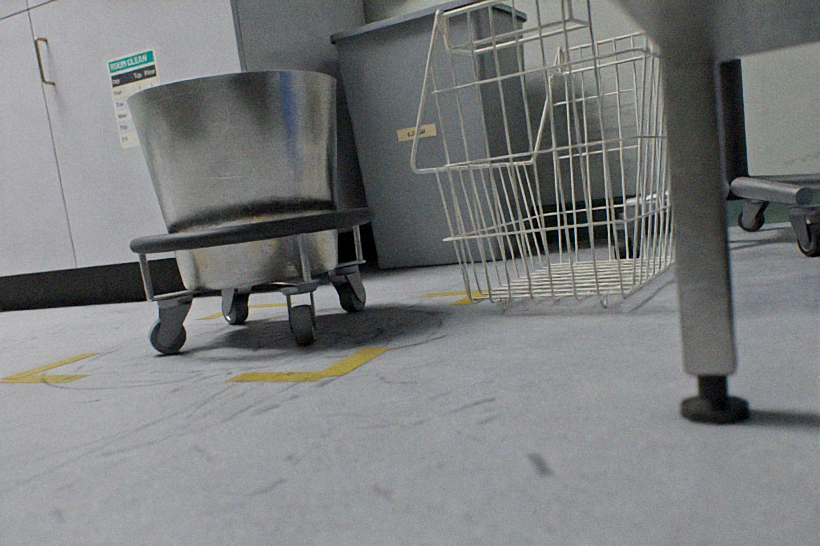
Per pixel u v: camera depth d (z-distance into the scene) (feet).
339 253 7.133
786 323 2.290
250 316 4.105
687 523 1.115
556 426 1.626
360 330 3.183
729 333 1.480
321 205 3.219
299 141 3.071
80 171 5.744
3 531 1.444
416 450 1.592
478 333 2.775
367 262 6.713
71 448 1.960
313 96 3.106
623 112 5.774
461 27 5.032
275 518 1.334
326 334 3.196
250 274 3.088
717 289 1.476
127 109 5.415
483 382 2.072
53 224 5.985
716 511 1.140
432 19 5.124
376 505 1.332
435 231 5.488
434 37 2.900
